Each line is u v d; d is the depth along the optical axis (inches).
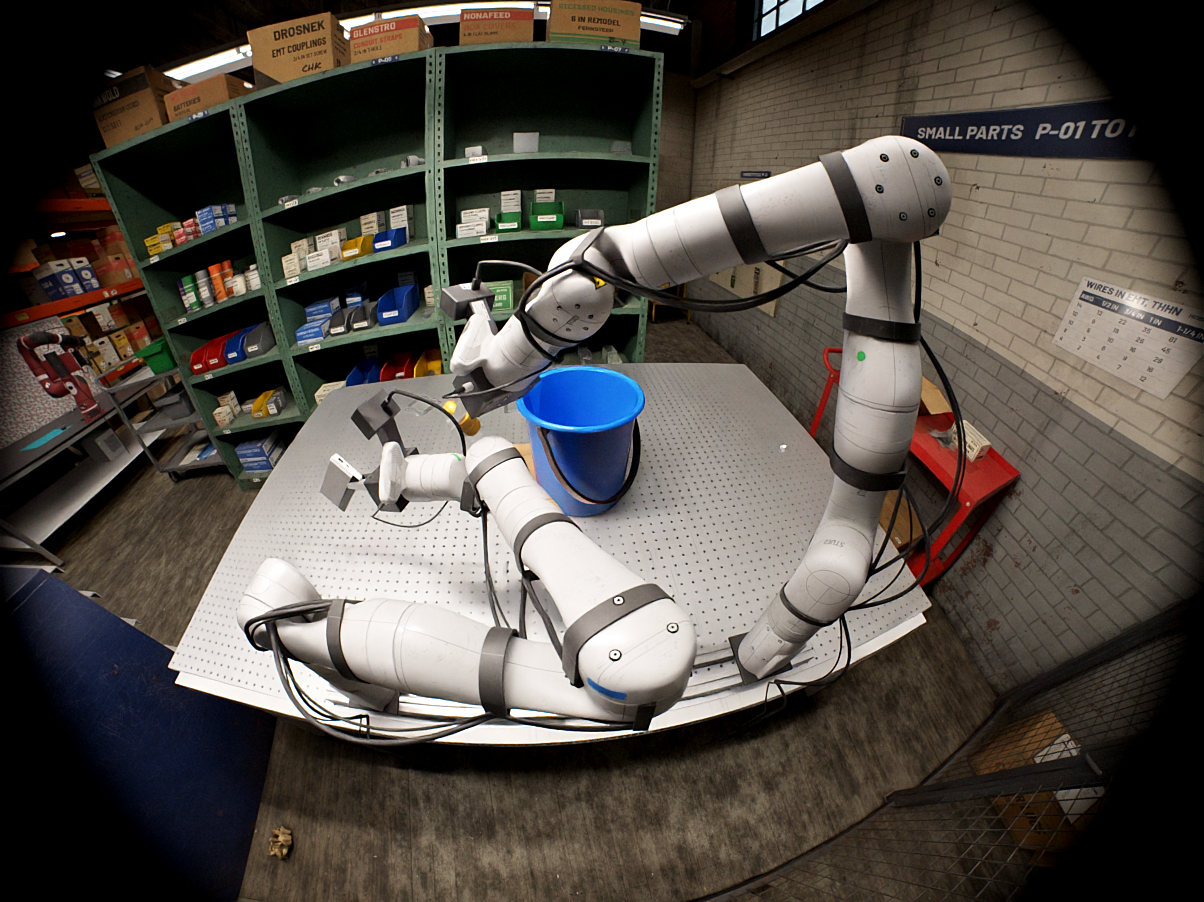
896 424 10.56
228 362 50.28
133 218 26.45
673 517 35.34
